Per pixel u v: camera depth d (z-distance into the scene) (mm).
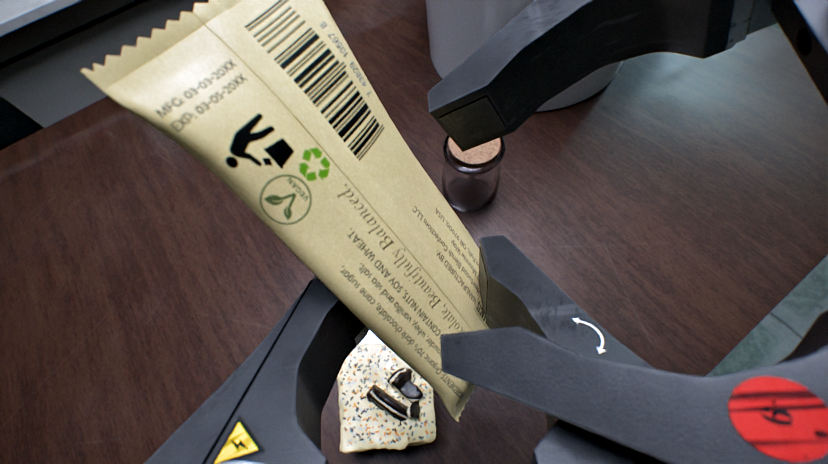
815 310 978
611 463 72
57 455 334
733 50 471
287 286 386
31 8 507
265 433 84
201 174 466
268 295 384
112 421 343
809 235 356
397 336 120
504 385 79
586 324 98
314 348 106
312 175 96
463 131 126
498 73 107
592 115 447
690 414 61
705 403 60
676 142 418
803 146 399
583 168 414
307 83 95
